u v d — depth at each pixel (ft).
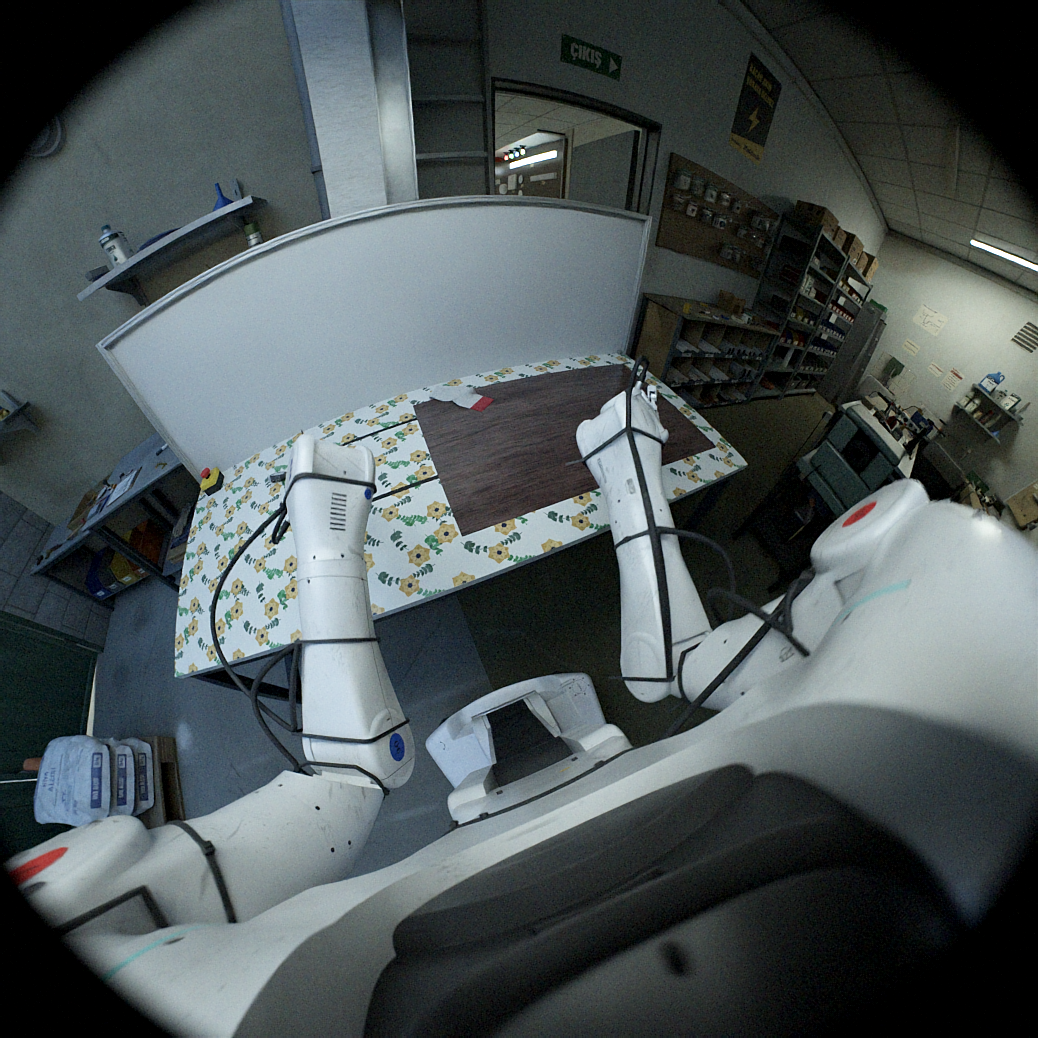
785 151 2.029
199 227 1.384
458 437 2.726
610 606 4.567
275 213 1.962
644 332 6.042
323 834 0.353
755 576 4.778
